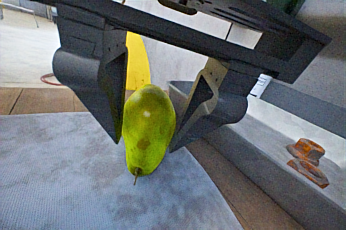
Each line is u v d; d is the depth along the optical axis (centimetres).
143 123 11.0
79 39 5.9
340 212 10.2
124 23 5.9
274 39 8.0
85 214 9.1
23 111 15.6
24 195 9.1
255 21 6.6
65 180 10.6
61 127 14.9
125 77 10.6
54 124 15.0
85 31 5.7
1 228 7.6
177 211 10.8
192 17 76.6
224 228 10.7
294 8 38.4
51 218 8.5
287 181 12.6
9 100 16.5
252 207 13.0
